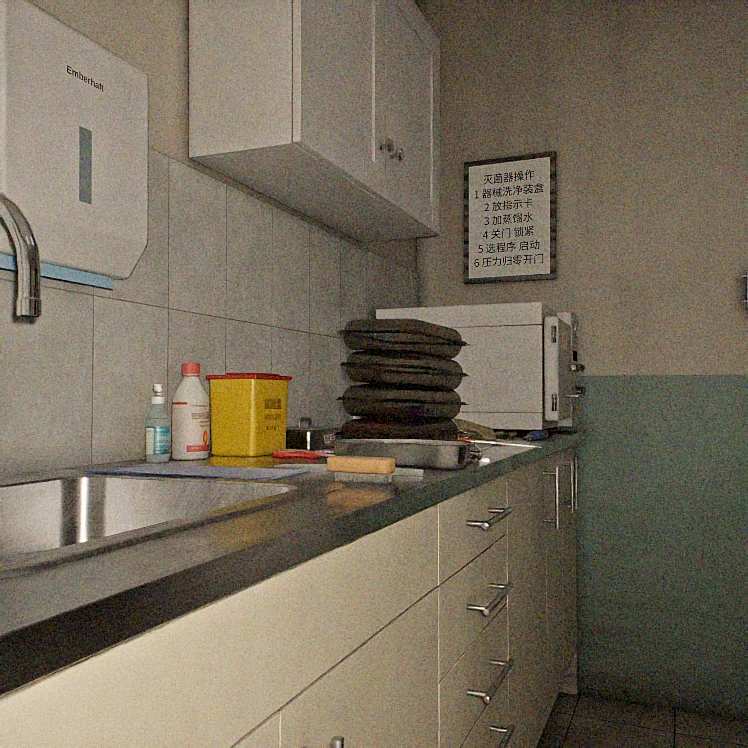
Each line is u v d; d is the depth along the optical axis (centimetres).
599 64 264.6
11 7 97.9
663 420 253.1
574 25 268.3
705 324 249.2
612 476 258.9
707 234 249.7
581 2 267.6
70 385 123.4
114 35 135.6
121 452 134.4
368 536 89.9
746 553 242.8
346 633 83.8
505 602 158.4
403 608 100.9
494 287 276.7
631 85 260.3
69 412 123.2
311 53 149.3
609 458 259.4
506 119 276.7
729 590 244.4
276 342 185.8
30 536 100.0
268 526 66.9
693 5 253.6
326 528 70.3
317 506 78.9
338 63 162.9
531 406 220.6
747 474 243.2
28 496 100.2
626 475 257.1
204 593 52.4
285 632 71.0
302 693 74.4
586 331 263.7
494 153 278.1
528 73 274.1
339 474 101.4
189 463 129.4
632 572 255.6
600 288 262.2
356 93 171.8
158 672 54.0
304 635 74.6
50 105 103.3
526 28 274.9
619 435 258.3
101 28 132.6
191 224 154.1
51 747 45.0
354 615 85.9
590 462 261.8
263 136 147.8
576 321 251.5
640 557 254.8
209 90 152.9
